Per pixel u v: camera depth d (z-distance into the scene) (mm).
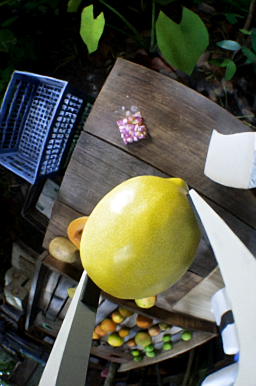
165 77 325
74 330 62
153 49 818
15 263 1719
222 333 329
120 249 63
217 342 1216
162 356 629
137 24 799
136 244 62
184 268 70
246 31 282
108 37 905
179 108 341
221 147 300
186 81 915
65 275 507
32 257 1632
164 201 68
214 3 442
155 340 666
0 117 649
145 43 803
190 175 382
